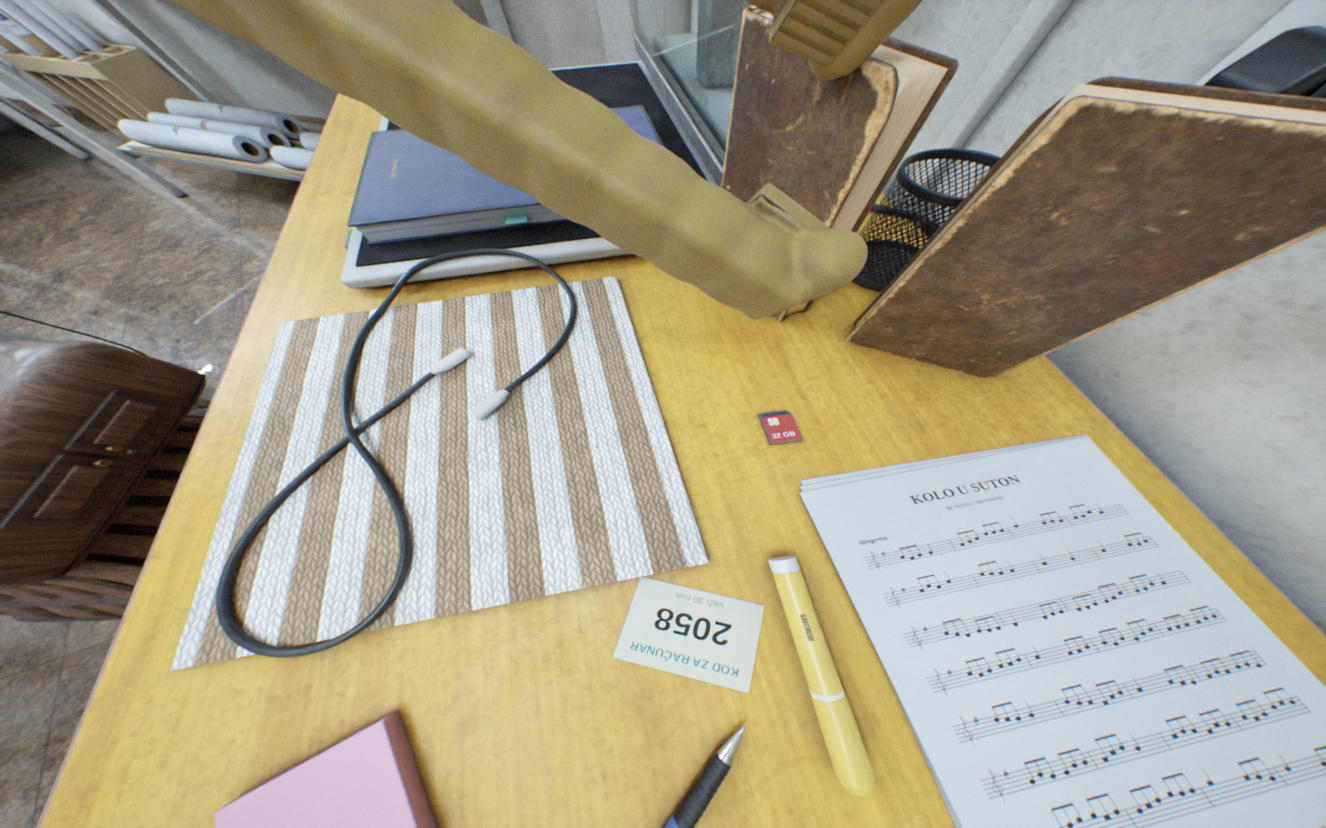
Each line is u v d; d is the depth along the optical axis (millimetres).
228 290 1344
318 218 377
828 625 191
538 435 244
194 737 173
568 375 268
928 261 193
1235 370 199
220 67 1505
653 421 248
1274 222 129
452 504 222
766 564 206
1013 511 215
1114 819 152
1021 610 190
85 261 1441
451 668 184
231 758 169
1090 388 266
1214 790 156
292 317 307
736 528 216
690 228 91
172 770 167
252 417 255
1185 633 184
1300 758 161
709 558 208
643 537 210
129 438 426
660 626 191
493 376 269
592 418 250
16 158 1857
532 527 214
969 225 168
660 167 86
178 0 71
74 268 1421
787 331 290
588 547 208
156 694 181
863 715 172
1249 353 193
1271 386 189
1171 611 189
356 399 261
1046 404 253
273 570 205
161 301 1322
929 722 169
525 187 95
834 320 295
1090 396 267
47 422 375
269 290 324
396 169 338
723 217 93
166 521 224
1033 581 197
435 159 346
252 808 153
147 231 1532
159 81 1576
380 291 321
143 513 459
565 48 1115
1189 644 182
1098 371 259
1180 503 218
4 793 679
